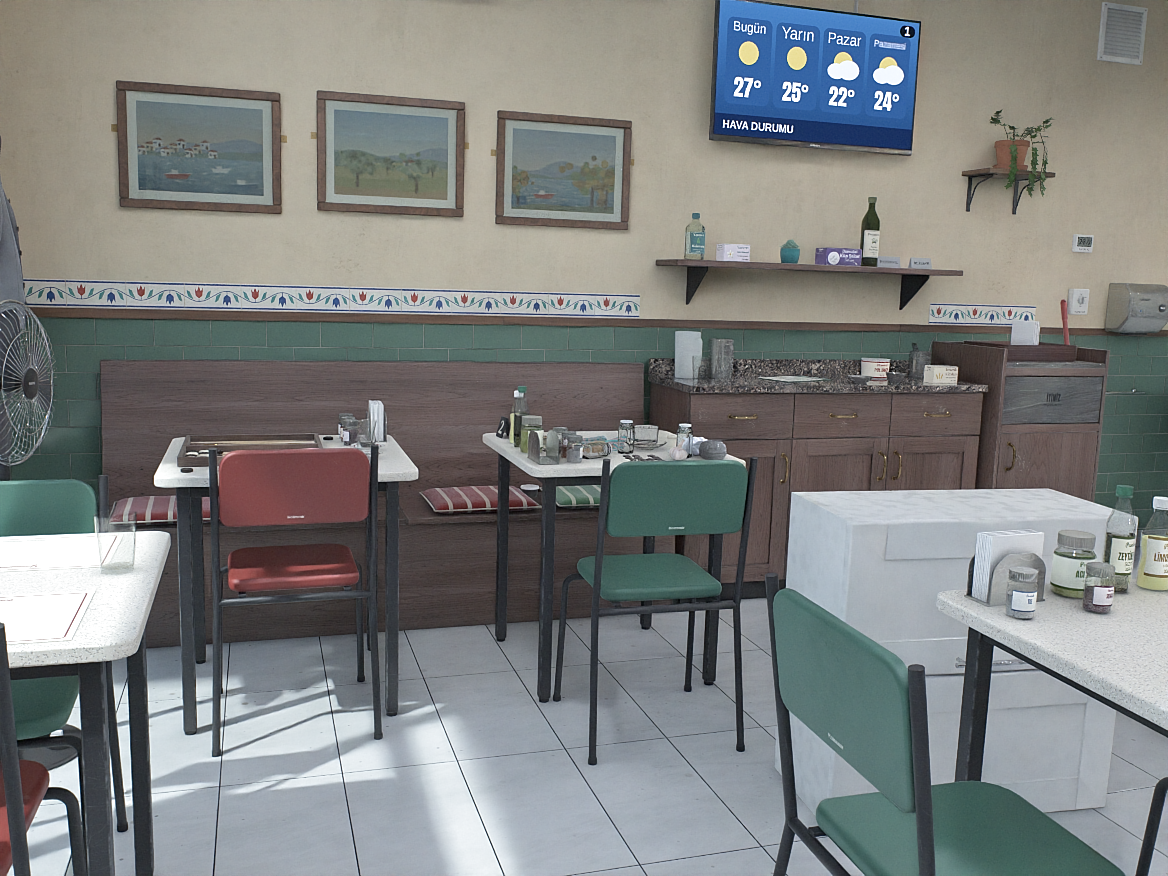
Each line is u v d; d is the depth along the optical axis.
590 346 4.360
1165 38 5.001
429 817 2.500
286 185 3.903
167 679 3.285
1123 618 1.783
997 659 2.507
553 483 3.099
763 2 4.270
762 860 2.359
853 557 2.383
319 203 3.925
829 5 4.451
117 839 2.357
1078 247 5.001
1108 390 5.218
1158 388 5.313
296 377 3.961
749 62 4.290
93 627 1.580
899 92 4.518
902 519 2.424
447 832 2.435
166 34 3.704
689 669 3.305
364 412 4.045
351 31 3.890
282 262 3.941
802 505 2.639
